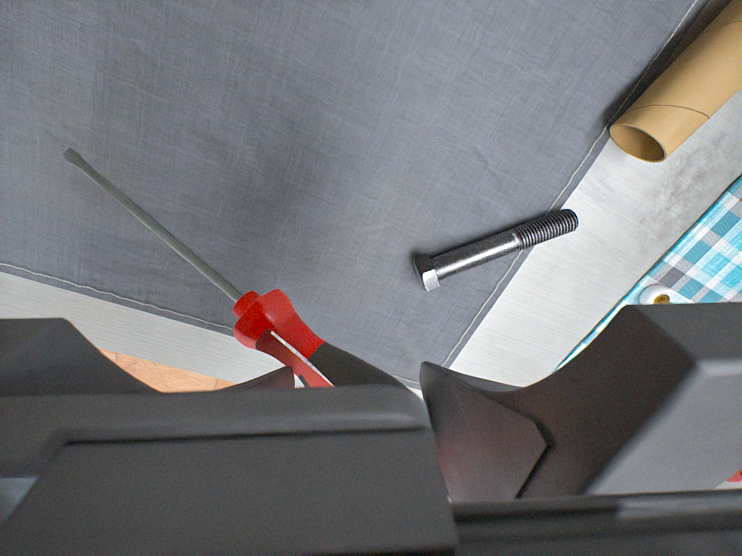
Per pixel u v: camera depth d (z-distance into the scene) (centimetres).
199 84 21.3
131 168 23.3
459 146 24.0
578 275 30.0
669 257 29.4
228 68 21.0
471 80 22.2
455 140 23.8
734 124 24.8
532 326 32.4
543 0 20.4
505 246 25.6
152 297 28.1
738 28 19.0
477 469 8.6
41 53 20.0
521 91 22.7
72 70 20.5
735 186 26.7
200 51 20.5
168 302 28.4
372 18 20.3
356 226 26.3
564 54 21.8
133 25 19.7
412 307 30.3
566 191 26.1
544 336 33.1
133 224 25.1
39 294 27.4
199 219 25.3
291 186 24.6
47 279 26.7
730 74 19.3
